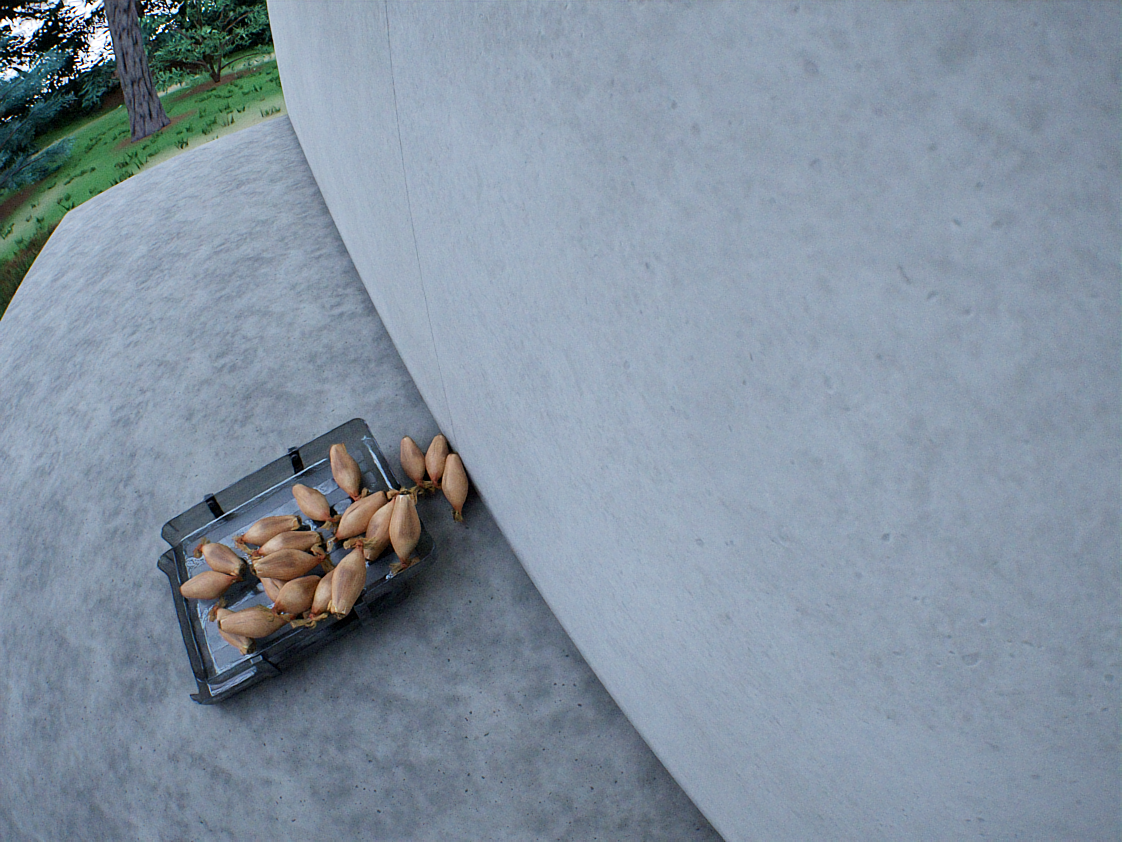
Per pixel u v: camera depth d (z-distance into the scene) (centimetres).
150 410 72.9
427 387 68.3
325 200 125.4
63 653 39.1
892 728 10.8
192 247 113.7
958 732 8.2
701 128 9.7
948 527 7.9
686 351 14.1
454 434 63.7
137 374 78.8
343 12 32.1
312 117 86.0
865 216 7.3
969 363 6.5
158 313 92.7
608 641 38.7
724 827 34.9
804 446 11.3
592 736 47.3
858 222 7.5
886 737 11.1
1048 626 5.6
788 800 19.5
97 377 77.3
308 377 81.2
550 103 14.2
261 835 32.7
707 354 13.3
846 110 6.5
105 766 30.7
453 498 64.1
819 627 13.1
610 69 11.1
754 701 19.0
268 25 883.9
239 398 76.8
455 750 45.0
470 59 17.2
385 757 43.2
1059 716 5.1
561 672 52.6
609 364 18.7
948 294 6.4
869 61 5.6
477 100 18.4
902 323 7.6
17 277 132.1
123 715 37.1
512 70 15.0
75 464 61.9
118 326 89.2
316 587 47.9
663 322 14.5
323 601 45.6
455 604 57.4
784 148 8.1
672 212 12.0
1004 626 6.7
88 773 28.6
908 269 7.0
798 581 13.4
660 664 28.9
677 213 11.8
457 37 17.1
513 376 30.0
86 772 28.6
